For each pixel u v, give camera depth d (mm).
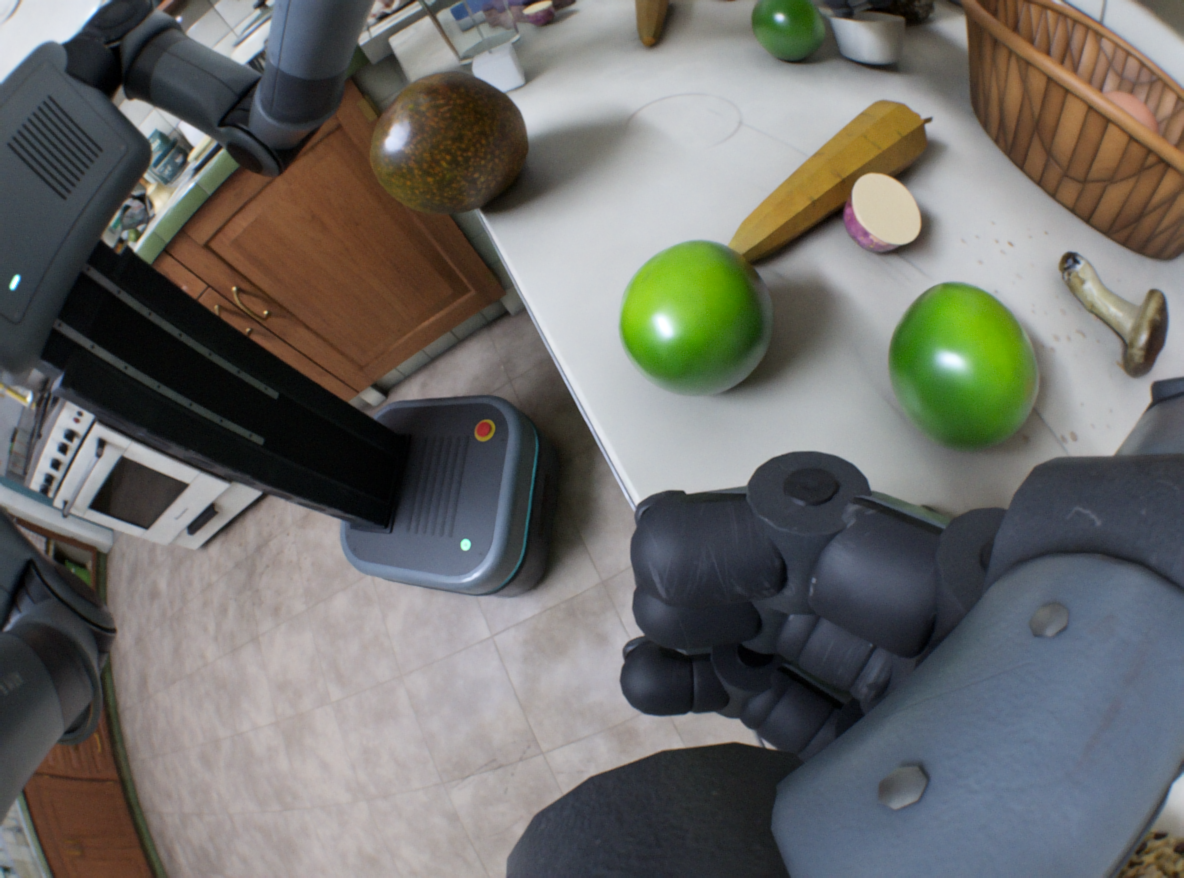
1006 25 139
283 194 748
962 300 96
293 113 258
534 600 1034
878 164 150
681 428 154
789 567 51
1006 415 90
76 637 128
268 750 1044
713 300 118
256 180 689
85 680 115
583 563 1037
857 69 208
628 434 158
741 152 198
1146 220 93
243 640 1233
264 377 637
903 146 147
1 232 126
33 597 132
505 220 224
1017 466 113
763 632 67
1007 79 118
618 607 976
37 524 1309
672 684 73
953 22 216
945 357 96
